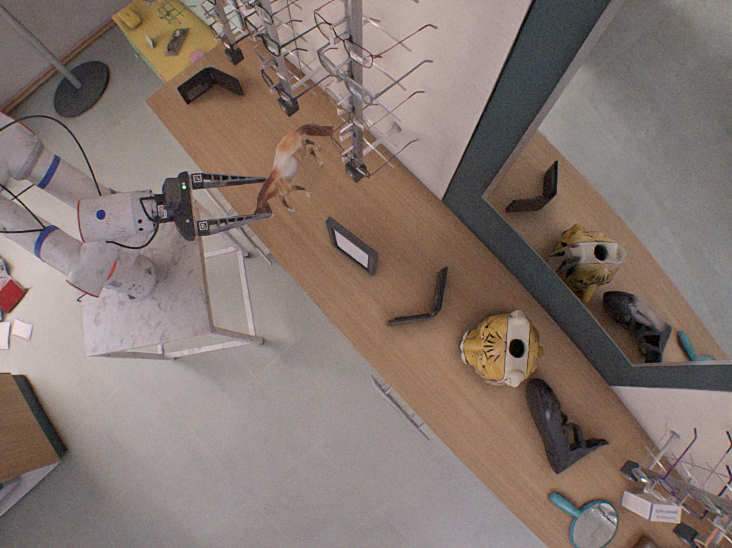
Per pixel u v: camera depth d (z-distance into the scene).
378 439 1.704
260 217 0.761
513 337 0.825
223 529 1.608
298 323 1.807
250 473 1.668
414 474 1.670
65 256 0.684
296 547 1.595
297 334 1.797
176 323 1.145
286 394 1.744
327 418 1.723
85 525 1.584
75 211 1.926
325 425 1.716
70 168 0.845
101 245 0.704
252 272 1.854
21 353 1.762
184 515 1.617
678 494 0.641
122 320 1.145
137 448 1.680
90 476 1.640
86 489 1.624
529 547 1.581
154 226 0.675
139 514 1.609
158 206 0.674
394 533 1.612
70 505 1.603
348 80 0.618
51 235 0.688
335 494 1.652
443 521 1.622
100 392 1.732
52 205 1.936
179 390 1.742
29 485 1.521
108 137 2.017
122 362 1.764
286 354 1.779
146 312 1.151
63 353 1.767
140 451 1.677
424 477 1.667
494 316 0.886
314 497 1.648
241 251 1.738
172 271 1.177
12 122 0.638
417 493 1.652
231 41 0.996
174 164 1.971
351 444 1.699
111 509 1.608
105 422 1.701
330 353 1.781
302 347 1.786
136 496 1.628
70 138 2.025
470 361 0.917
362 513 1.633
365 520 1.626
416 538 1.606
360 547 1.597
